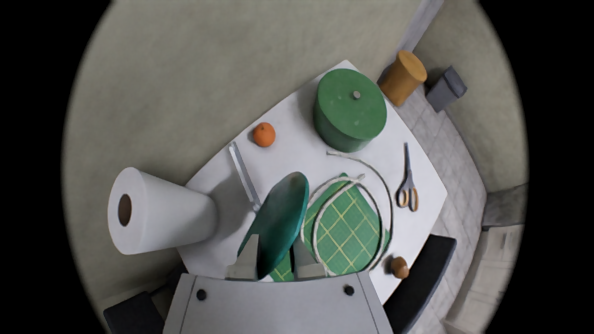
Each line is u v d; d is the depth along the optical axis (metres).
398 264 0.305
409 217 0.376
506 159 0.806
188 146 0.316
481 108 0.948
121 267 0.333
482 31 0.541
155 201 0.156
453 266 0.989
